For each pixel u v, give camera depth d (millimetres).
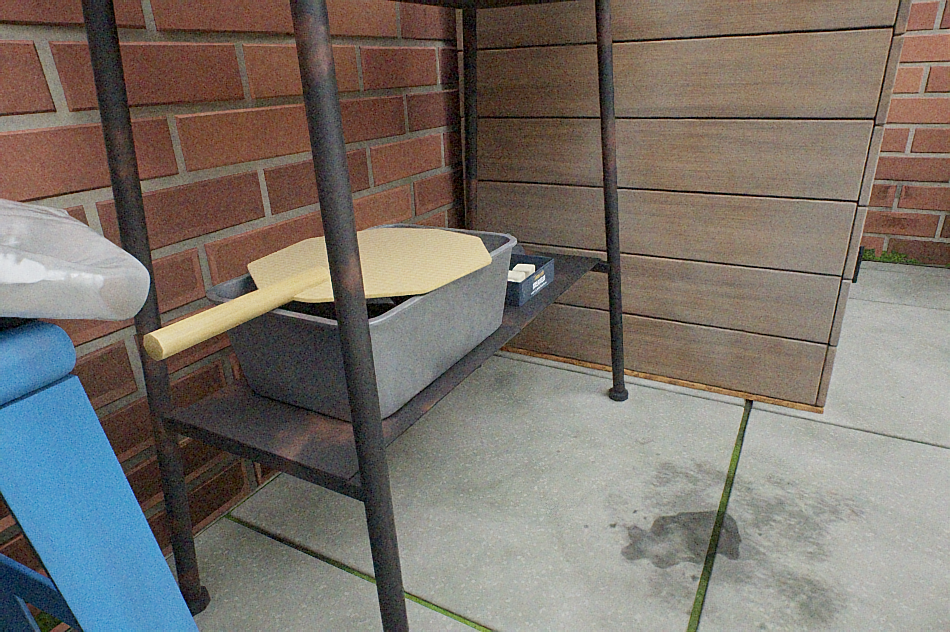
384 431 539
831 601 663
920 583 681
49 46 556
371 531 478
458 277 578
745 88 889
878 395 1056
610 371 1169
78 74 579
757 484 849
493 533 778
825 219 900
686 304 1049
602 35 833
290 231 848
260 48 757
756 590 680
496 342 705
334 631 649
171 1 647
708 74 905
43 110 558
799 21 829
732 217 962
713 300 1024
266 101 781
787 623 639
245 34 738
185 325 441
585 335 1167
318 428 547
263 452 521
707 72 905
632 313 1104
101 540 320
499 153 1116
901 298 1469
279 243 834
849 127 845
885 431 955
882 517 780
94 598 319
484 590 694
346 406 541
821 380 987
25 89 543
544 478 878
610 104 870
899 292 1507
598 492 845
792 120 876
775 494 828
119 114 485
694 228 996
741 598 671
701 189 969
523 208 1133
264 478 880
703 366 1075
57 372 290
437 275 576
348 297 416
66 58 568
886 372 1131
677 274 1038
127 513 332
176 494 621
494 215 1168
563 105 1027
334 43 870
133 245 522
